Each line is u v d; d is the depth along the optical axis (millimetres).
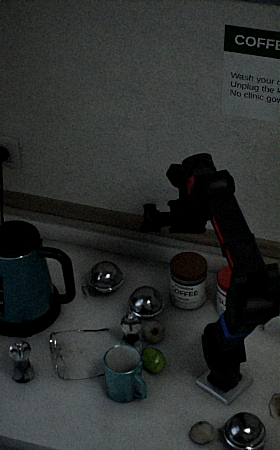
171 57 2062
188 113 2138
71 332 2245
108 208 2382
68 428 2044
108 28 2063
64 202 2407
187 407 2081
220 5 1954
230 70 2037
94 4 2037
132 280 2370
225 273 2241
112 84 2149
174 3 1981
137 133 2213
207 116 2128
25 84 2220
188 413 2069
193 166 1983
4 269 2139
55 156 2328
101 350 2203
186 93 2107
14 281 2155
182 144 2195
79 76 2162
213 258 2359
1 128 2323
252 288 1799
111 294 2335
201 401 2093
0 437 2038
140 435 2028
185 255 2272
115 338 2229
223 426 2044
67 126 2260
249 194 2228
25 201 2440
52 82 2194
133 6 2013
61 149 2309
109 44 2087
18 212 2482
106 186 2340
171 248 2381
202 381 2117
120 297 2327
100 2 2030
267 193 2211
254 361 2175
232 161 2184
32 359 2185
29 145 2331
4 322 2227
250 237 1814
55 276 2383
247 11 1945
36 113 2263
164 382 2132
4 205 2473
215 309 2295
